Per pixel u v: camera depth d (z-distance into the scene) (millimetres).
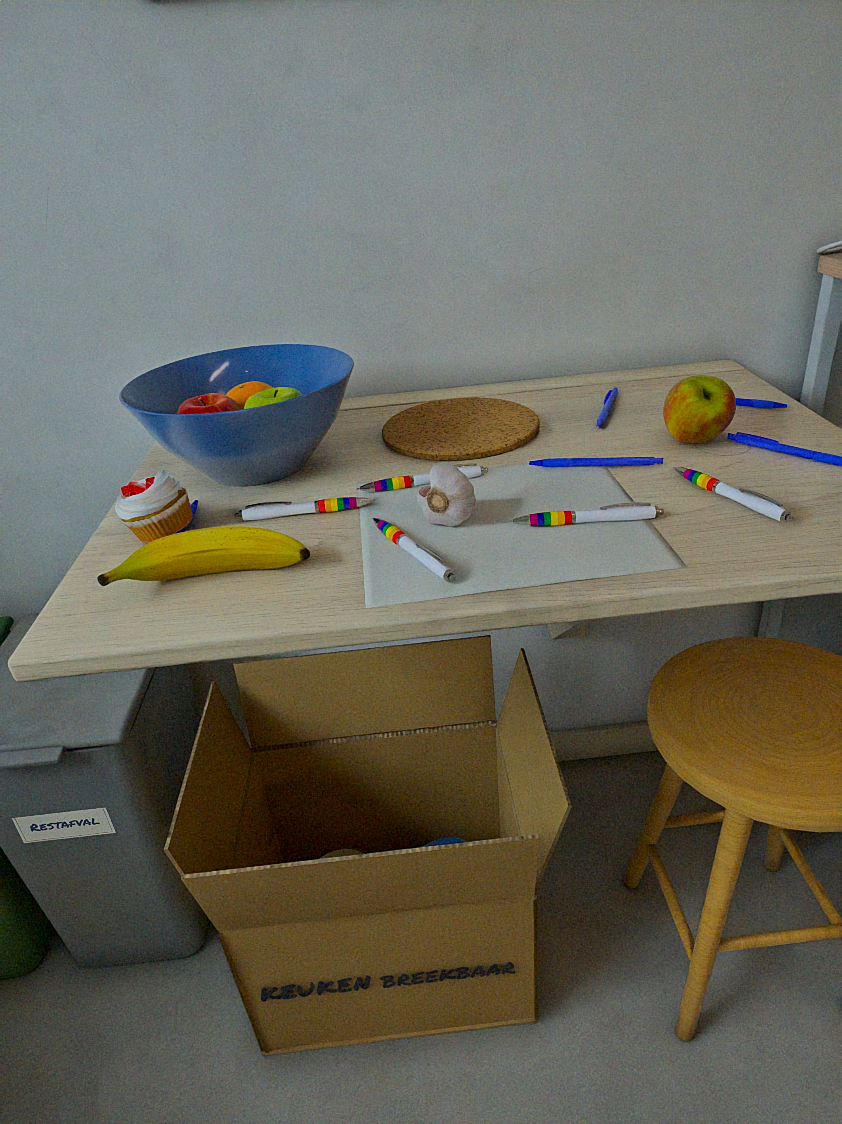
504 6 830
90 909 1052
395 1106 939
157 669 1030
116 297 954
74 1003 1087
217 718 1017
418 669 1080
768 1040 970
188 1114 950
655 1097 924
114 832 967
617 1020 1006
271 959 904
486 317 1000
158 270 941
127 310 963
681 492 706
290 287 963
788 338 1045
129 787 935
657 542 628
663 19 847
